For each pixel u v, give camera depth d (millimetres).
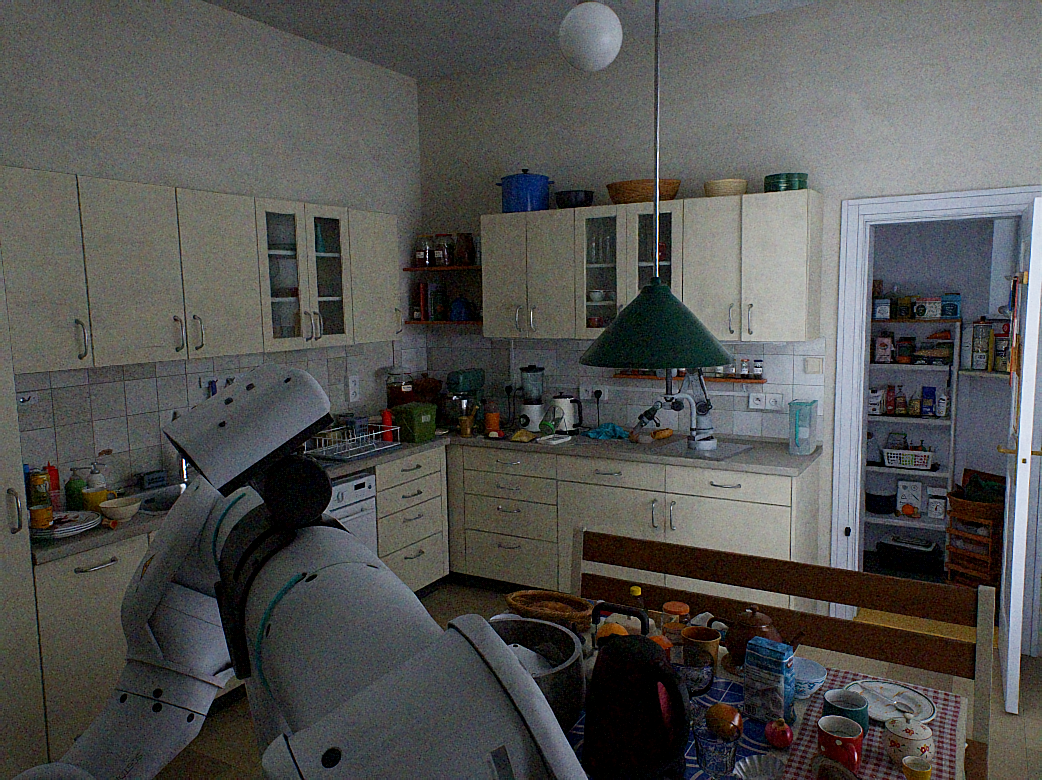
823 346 4047
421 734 406
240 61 3921
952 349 4776
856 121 3865
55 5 3167
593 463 4128
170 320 3263
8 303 2736
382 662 451
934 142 3716
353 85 4601
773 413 4209
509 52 4558
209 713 3317
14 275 2748
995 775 2849
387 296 4416
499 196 4890
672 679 1490
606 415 4692
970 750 2187
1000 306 4668
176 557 743
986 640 2256
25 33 3077
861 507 4169
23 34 3071
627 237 4148
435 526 4496
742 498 3759
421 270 4951
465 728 410
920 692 1846
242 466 538
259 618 514
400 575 4245
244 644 565
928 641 2331
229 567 611
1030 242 3046
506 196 4533
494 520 4480
